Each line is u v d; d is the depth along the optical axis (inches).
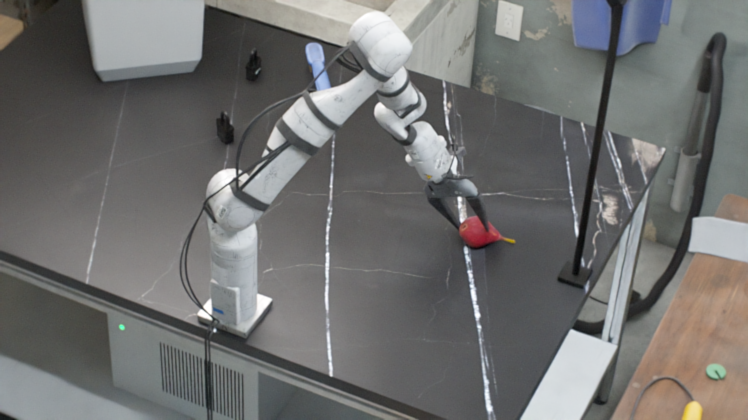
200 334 127.86
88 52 156.15
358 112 150.52
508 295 131.92
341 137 147.39
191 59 152.54
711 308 129.86
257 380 144.35
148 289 130.31
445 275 133.45
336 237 136.51
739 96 172.80
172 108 149.62
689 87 175.07
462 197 141.51
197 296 129.98
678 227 186.86
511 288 132.60
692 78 174.22
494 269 134.33
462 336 127.92
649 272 185.43
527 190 142.73
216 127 147.66
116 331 149.32
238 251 122.19
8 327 160.06
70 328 160.46
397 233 137.31
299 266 133.42
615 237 138.30
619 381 171.46
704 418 120.25
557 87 183.12
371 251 135.34
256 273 125.48
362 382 123.44
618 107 180.91
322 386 126.22
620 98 180.08
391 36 114.27
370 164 144.50
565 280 133.13
